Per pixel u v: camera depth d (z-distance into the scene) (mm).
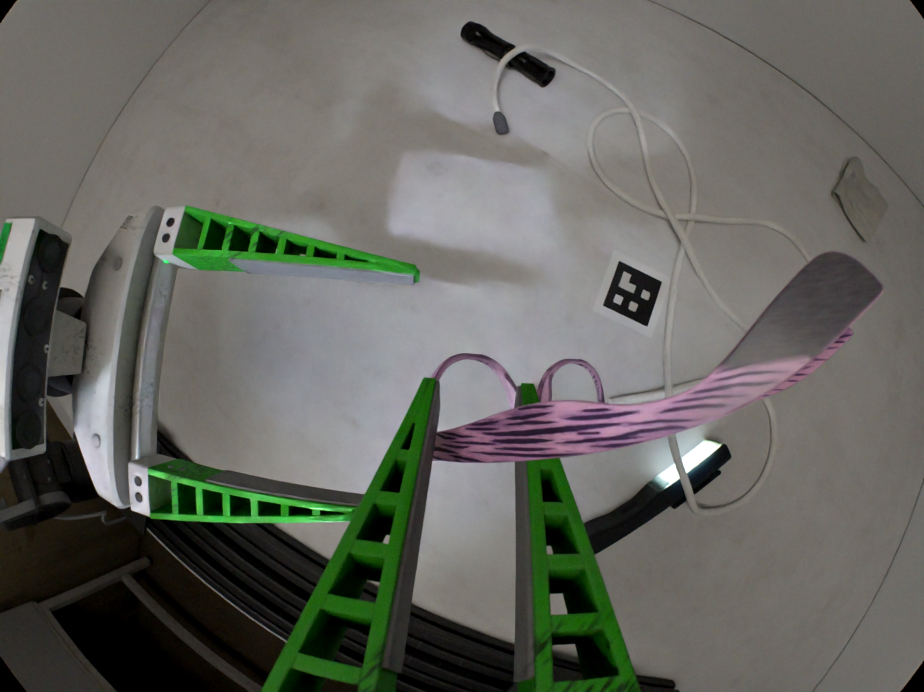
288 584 294
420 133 349
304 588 283
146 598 952
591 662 52
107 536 968
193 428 339
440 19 367
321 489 135
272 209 355
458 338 325
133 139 401
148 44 384
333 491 136
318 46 379
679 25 344
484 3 366
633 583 289
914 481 250
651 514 271
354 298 337
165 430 342
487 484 311
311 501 122
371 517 72
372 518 72
